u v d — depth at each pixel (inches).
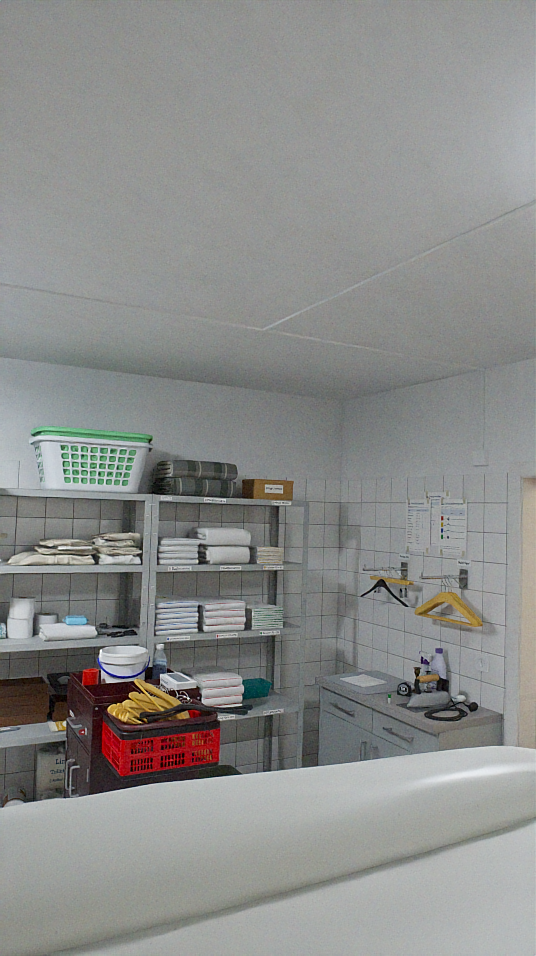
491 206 66.40
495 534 133.23
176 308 104.02
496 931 12.48
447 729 121.68
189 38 43.78
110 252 81.83
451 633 142.14
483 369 138.32
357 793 15.63
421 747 124.55
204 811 14.24
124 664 118.32
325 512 178.87
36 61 46.39
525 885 14.13
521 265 81.58
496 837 16.33
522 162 57.84
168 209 69.59
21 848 12.32
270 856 13.69
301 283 90.97
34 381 144.86
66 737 120.59
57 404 147.01
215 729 103.55
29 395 144.25
